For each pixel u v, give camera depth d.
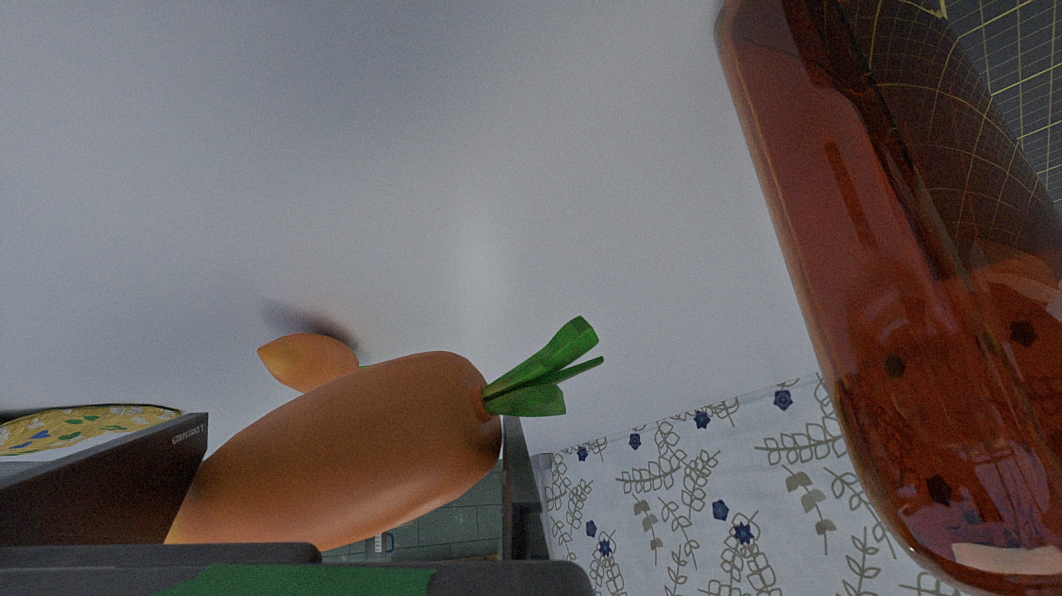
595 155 0.251
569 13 0.183
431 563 0.070
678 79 0.215
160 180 0.235
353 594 0.062
